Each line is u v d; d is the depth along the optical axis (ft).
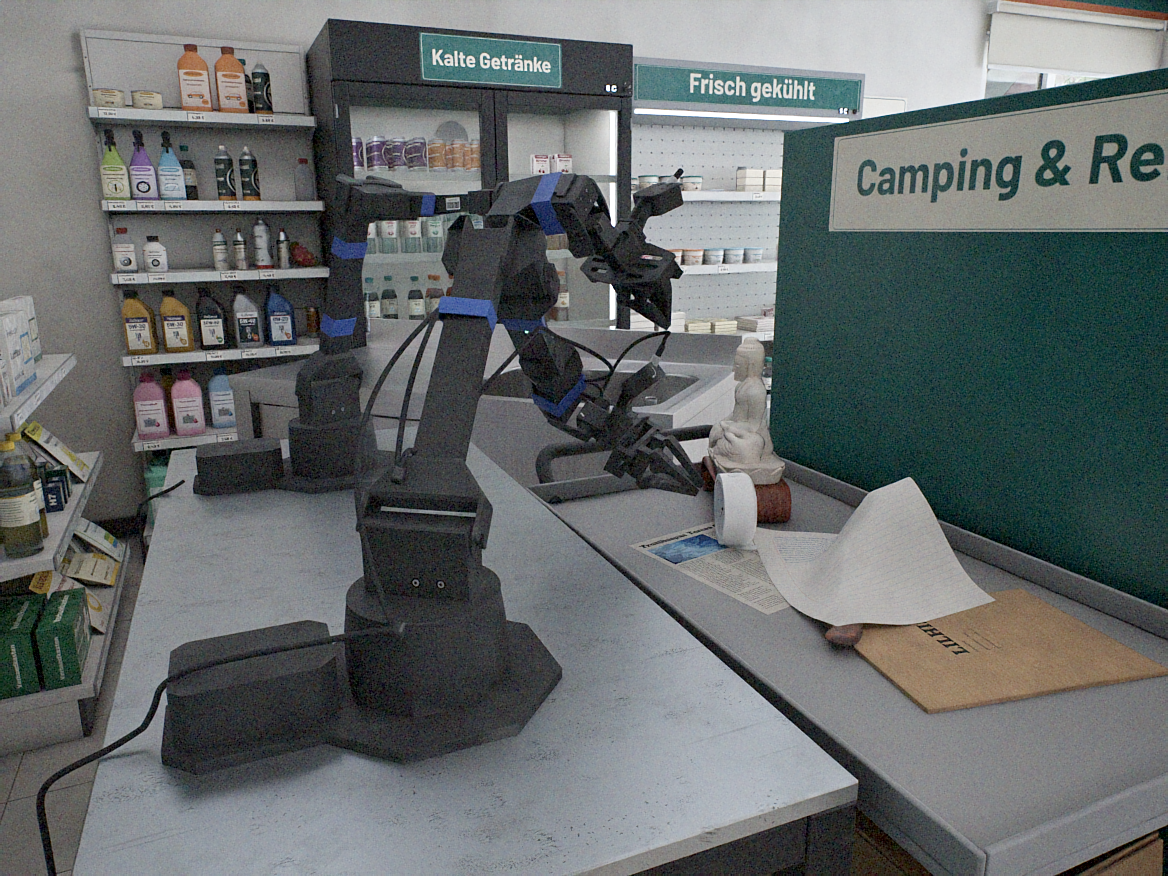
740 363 3.755
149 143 10.590
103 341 11.035
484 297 2.416
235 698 1.907
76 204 10.583
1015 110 3.024
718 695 2.152
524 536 3.260
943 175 3.339
